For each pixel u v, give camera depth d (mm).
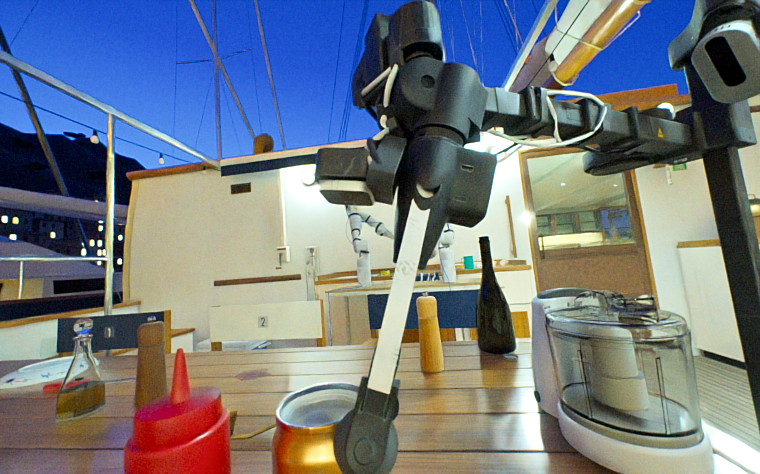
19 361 1035
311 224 2961
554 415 411
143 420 159
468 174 204
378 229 2196
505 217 2696
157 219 3224
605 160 606
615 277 2529
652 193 2538
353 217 2097
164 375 599
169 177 3253
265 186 3074
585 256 2577
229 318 1285
